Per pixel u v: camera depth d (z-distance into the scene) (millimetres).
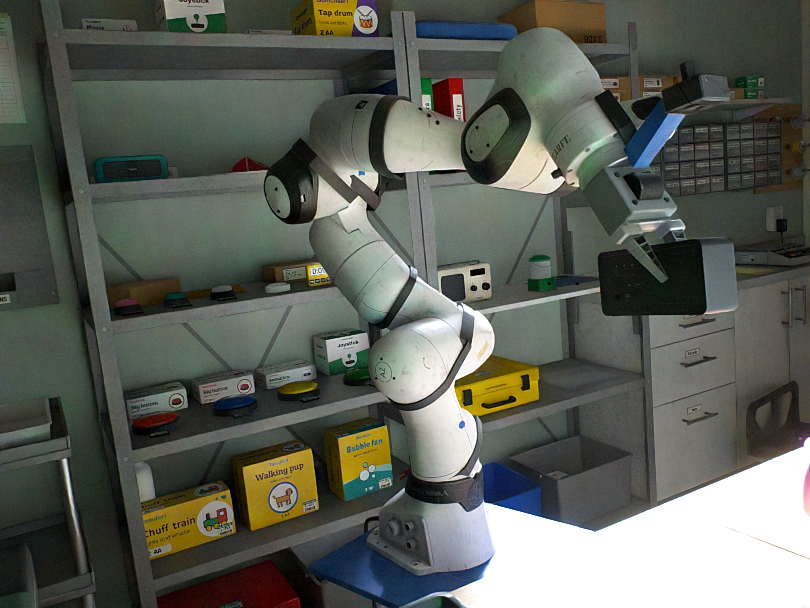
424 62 2334
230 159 2186
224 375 2151
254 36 1754
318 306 2371
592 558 828
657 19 3006
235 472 2015
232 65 2094
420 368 994
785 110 3445
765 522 872
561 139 728
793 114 3478
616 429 2761
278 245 2285
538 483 2440
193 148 2129
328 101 1032
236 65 2100
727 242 639
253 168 2083
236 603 2014
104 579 2115
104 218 2027
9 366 1944
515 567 824
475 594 777
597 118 710
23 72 1898
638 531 881
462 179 2087
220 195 2181
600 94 716
